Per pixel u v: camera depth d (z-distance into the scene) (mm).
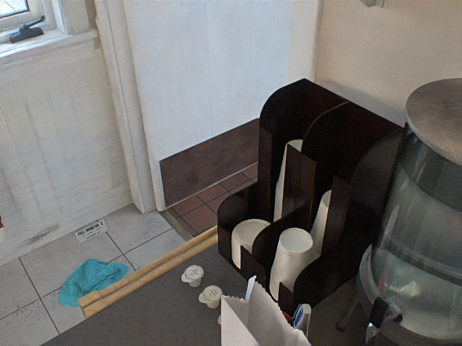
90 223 2265
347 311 748
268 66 2279
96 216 2274
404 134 818
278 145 866
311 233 850
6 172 1855
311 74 928
